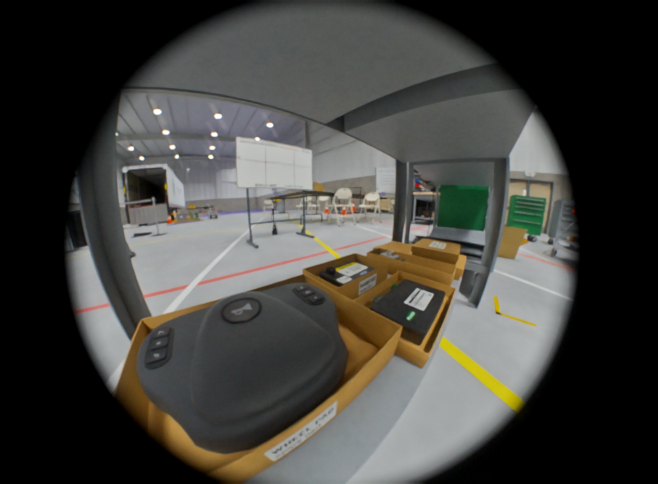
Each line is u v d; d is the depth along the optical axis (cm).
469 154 44.1
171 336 14.7
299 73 18.7
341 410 13.8
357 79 20.0
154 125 932.3
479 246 68.4
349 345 24.5
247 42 11.5
